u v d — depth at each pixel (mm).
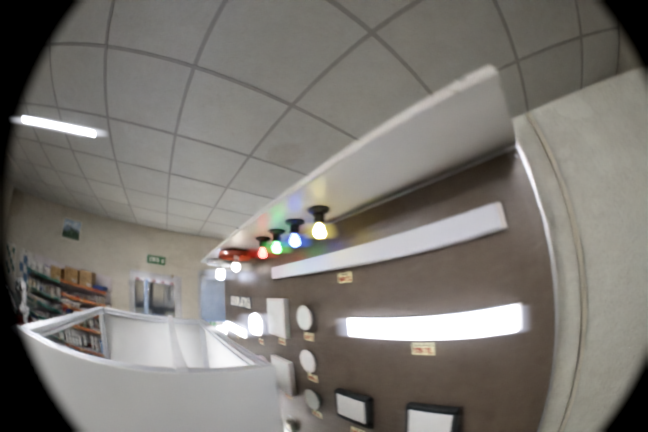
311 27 685
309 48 790
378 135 454
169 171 1513
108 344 694
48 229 1079
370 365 666
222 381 418
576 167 327
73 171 983
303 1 558
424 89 1040
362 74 956
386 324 633
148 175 1492
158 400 265
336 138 1452
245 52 748
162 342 1046
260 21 614
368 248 748
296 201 754
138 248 2537
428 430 403
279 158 1613
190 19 490
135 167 1329
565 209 353
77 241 1616
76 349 925
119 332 810
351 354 739
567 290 312
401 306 640
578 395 150
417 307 599
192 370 395
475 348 435
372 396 620
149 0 290
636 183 144
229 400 404
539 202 386
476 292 479
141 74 627
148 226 2756
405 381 553
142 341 928
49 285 824
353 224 862
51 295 800
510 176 456
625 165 178
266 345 1241
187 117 1036
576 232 312
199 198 2082
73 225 1587
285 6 568
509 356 357
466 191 552
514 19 476
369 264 768
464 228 516
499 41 635
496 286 442
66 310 1011
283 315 1067
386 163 563
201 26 546
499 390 336
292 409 937
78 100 468
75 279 1319
